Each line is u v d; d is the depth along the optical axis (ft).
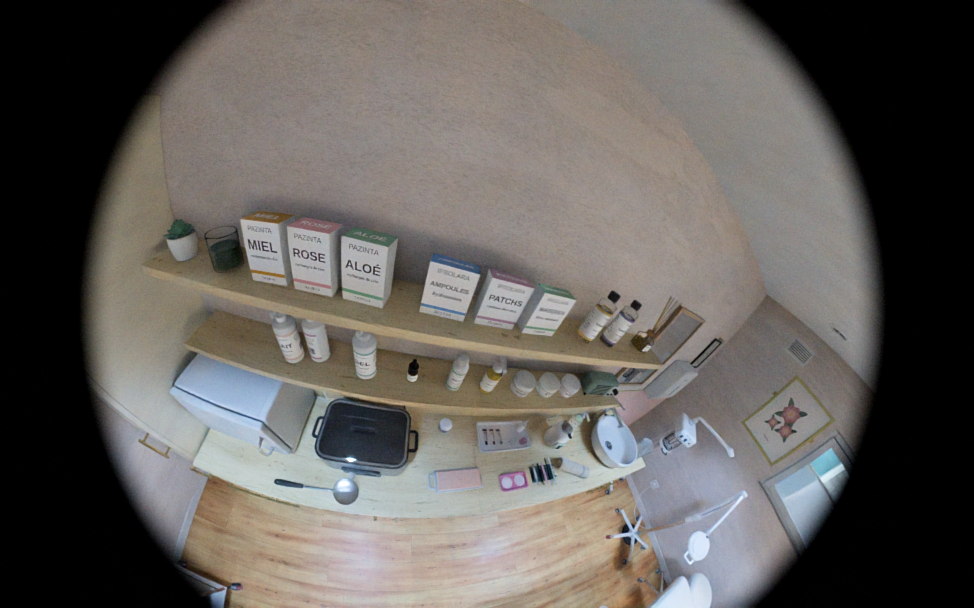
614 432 3.937
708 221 1.694
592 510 4.585
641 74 0.827
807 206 0.559
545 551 3.478
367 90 0.879
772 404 2.396
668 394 3.858
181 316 1.143
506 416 3.664
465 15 0.653
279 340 1.450
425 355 2.415
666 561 2.918
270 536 1.904
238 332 1.545
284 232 1.023
